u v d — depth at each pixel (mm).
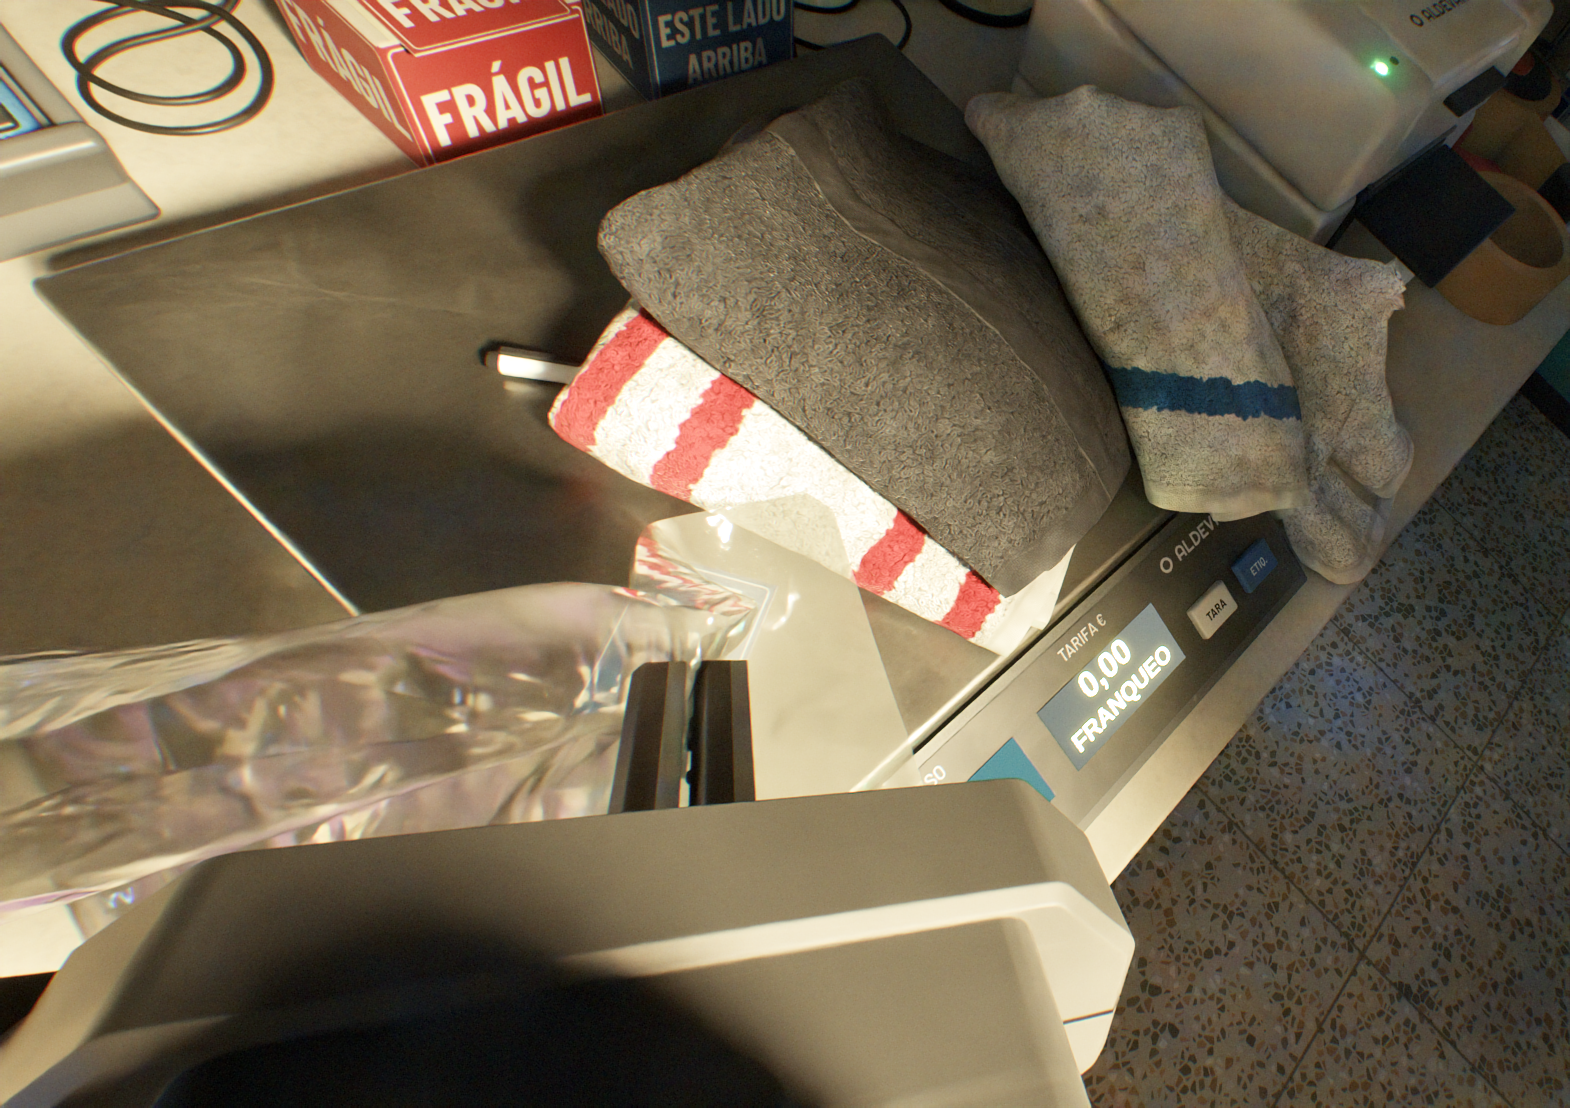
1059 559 320
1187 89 473
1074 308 372
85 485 306
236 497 273
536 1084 88
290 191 372
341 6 339
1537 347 643
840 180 326
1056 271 376
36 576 292
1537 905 1487
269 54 394
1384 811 1458
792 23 468
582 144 365
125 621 295
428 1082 86
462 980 93
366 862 102
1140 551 386
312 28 365
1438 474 548
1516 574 1805
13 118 311
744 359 282
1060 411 328
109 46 368
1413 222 510
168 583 303
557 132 363
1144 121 356
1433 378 586
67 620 290
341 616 315
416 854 104
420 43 342
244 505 272
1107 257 361
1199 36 446
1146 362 364
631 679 167
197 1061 84
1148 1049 1175
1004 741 336
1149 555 388
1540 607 1790
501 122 394
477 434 302
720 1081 92
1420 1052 1306
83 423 314
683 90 452
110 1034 82
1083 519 320
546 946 98
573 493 305
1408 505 527
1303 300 430
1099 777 360
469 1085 87
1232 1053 1211
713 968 103
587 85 412
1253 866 1336
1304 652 1536
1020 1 599
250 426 280
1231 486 382
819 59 432
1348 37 415
